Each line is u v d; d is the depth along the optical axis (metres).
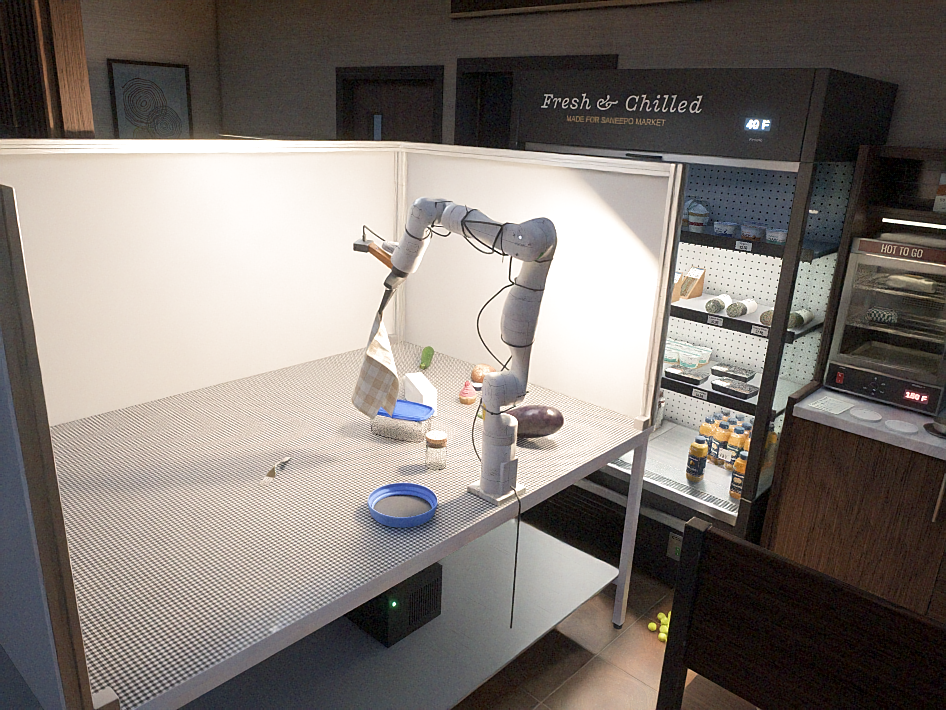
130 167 2.254
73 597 1.097
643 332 2.446
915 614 0.717
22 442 0.989
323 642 2.268
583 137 2.800
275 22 5.252
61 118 2.223
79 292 2.232
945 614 2.361
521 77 2.942
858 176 2.496
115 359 2.366
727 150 2.428
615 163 2.343
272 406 2.497
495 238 1.682
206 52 5.787
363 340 3.150
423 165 2.979
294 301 2.833
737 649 0.859
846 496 2.506
